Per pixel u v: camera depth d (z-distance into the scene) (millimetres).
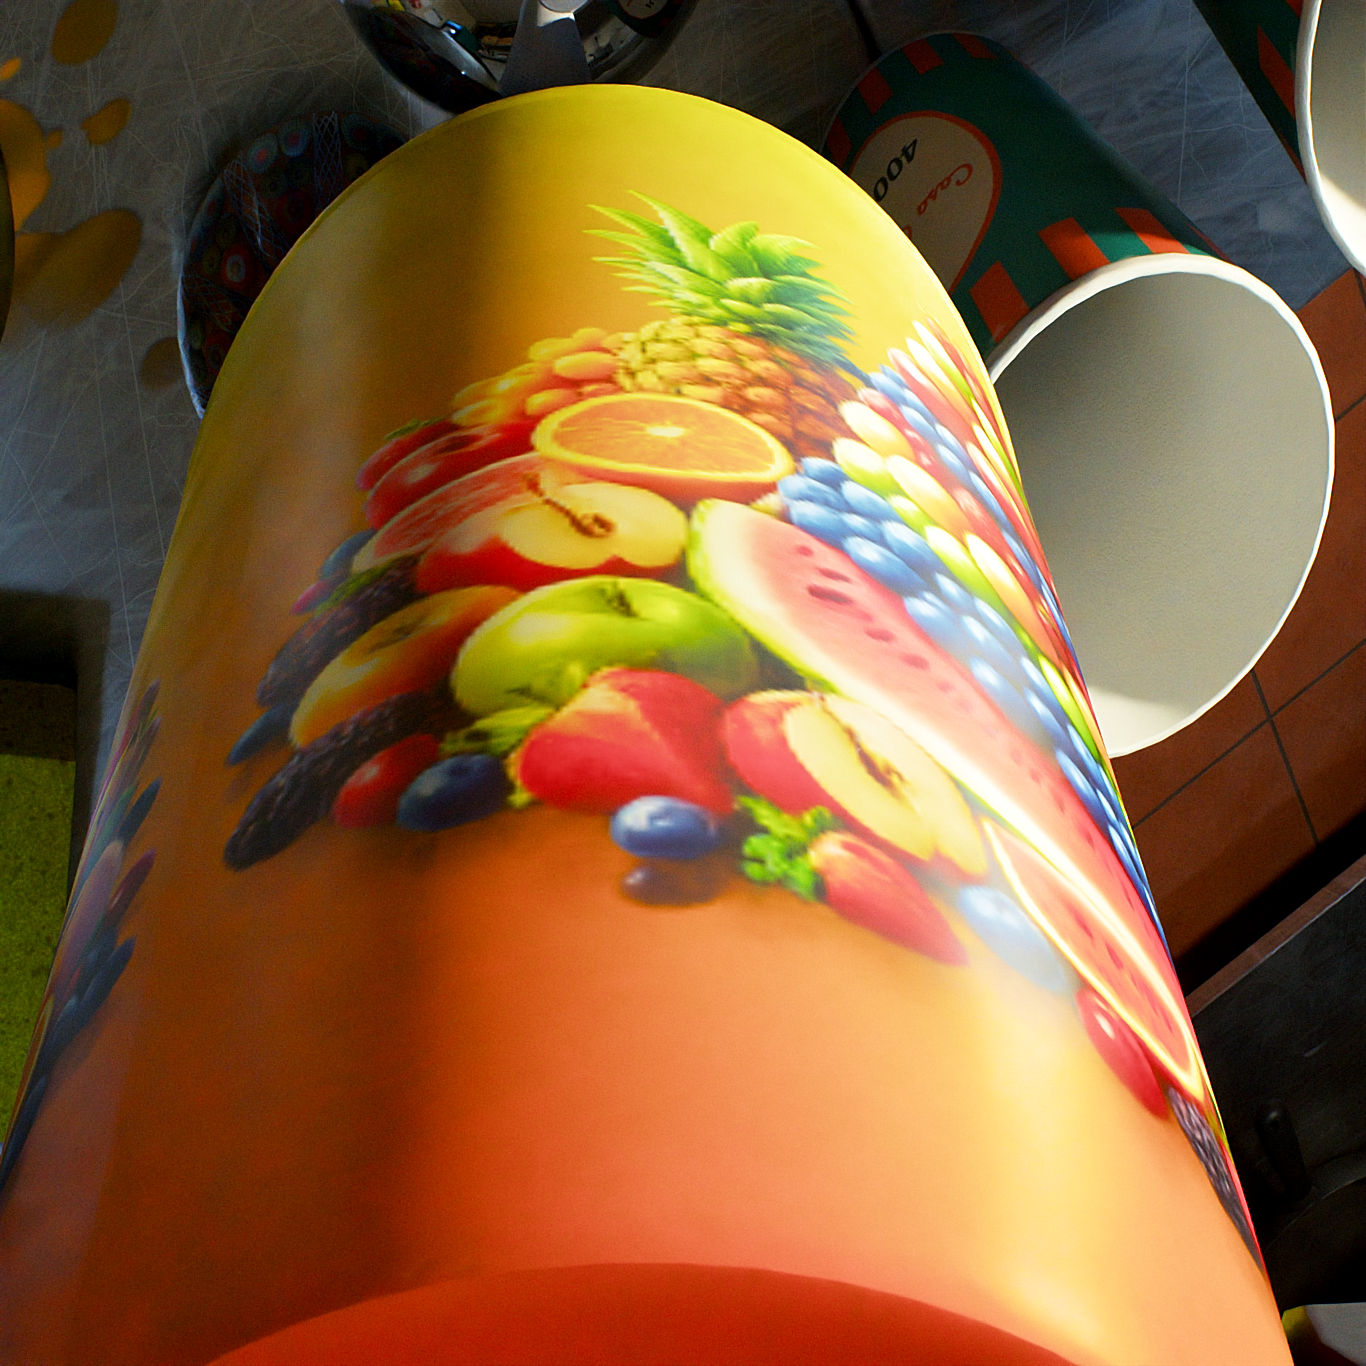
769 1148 69
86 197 457
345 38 455
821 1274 64
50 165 451
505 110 175
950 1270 66
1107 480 475
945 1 483
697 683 93
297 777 93
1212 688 434
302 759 94
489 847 83
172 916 90
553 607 99
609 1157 67
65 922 113
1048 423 493
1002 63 470
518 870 81
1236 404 443
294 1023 77
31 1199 83
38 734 490
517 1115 69
